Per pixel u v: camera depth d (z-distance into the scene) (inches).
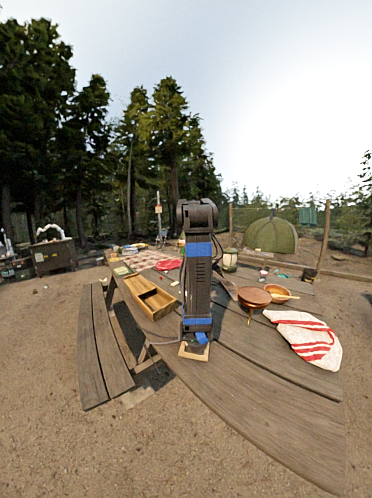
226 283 20.20
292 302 10.71
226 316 12.30
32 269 62.46
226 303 15.02
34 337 16.04
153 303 16.39
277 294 12.74
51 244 70.65
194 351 7.09
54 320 28.13
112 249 60.81
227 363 5.91
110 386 7.03
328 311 18.11
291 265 64.93
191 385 4.42
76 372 12.28
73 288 58.12
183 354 7.43
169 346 8.72
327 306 20.38
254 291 12.16
